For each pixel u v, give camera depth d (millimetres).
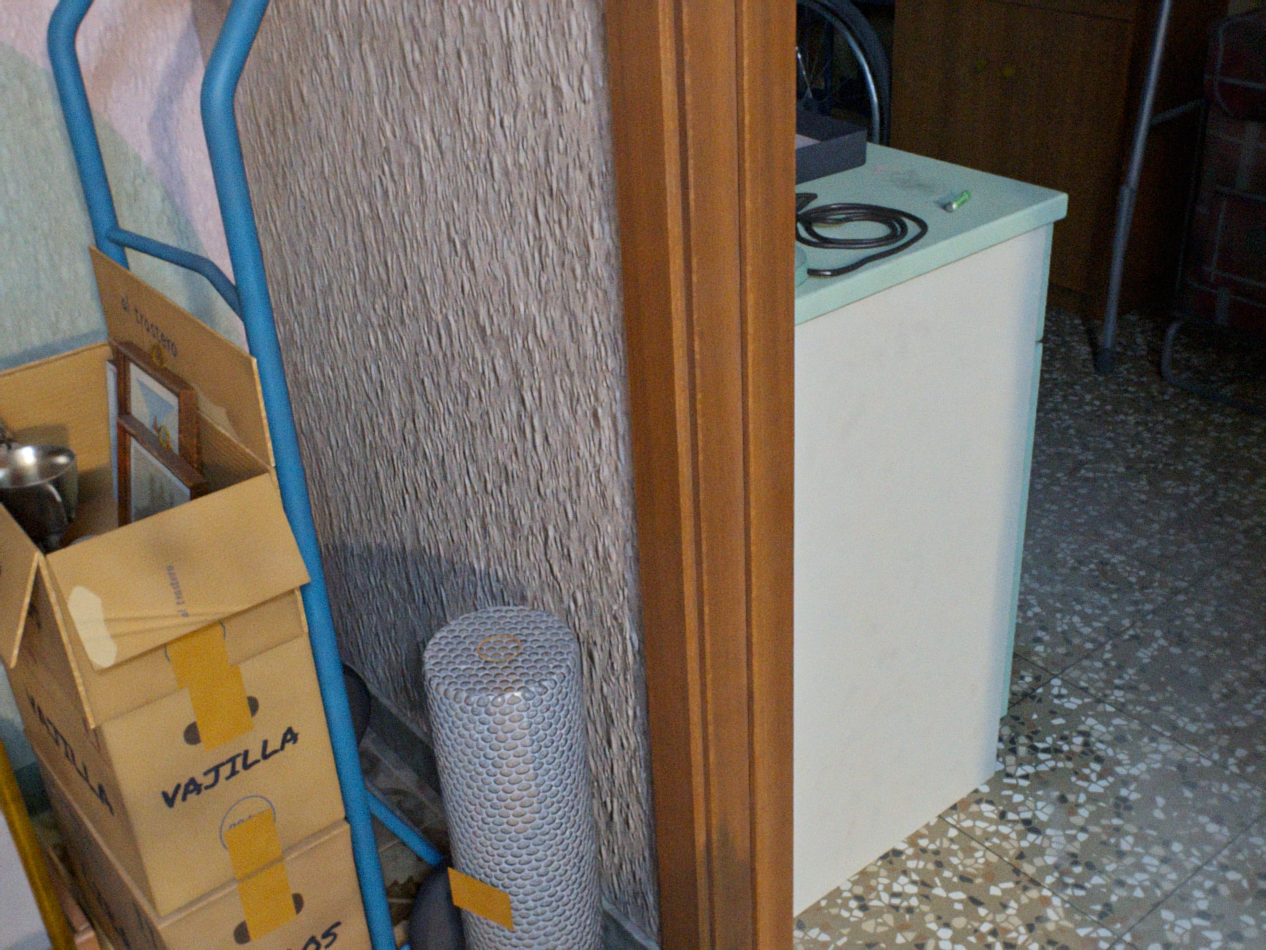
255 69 1506
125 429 1347
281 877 1351
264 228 1641
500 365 1311
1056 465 2463
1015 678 1959
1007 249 1404
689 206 1006
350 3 1294
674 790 1306
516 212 1195
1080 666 1975
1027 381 1513
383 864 1715
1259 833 1681
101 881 1465
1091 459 2474
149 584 1126
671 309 1047
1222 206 2497
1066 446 2520
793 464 1180
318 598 1271
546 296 1204
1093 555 2213
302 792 1341
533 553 1392
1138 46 2658
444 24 1180
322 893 1395
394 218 1375
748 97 986
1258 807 1718
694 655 1203
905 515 1458
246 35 1055
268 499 1182
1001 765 1808
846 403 1330
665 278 1039
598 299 1143
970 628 1623
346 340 1568
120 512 1381
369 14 1273
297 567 1190
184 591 1139
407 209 1347
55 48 1289
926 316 1360
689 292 1041
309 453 1783
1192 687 1922
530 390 1283
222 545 1159
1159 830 1694
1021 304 1454
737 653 1225
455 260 1308
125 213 1618
